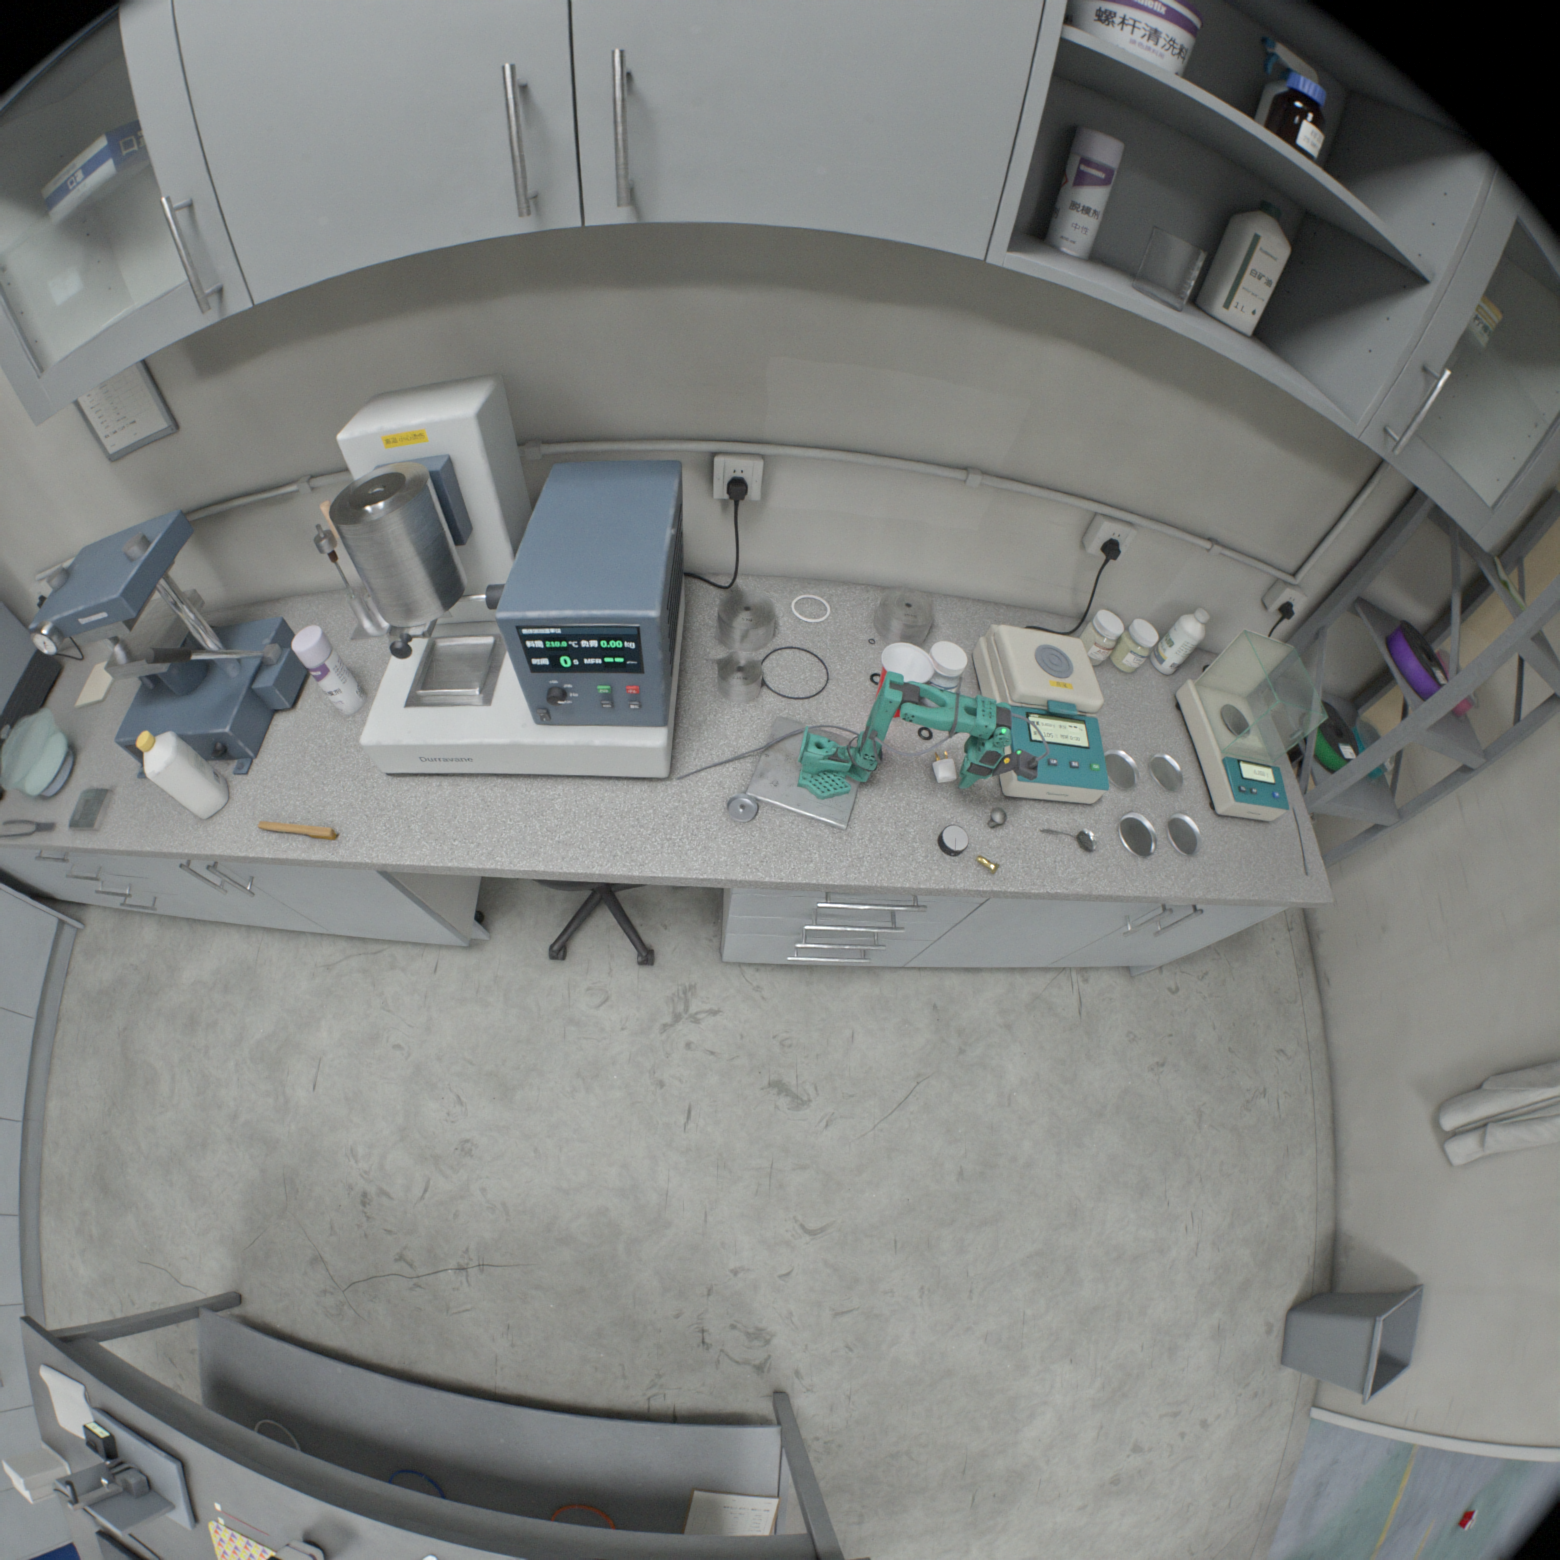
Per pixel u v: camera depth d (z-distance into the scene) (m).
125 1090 1.480
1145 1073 1.638
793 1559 0.591
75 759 1.027
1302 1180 1.448
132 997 1.614
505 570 0.884
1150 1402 1.188
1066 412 0.771
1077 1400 1.226
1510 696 0.787
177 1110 1.482
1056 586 1.152
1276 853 1.005
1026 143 0.245
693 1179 1.527
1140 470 0.836
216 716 0.933
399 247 0.363
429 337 0.693
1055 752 0.965
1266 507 0.807
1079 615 1.219
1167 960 1.567
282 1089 1.551
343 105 0.186
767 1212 1.496
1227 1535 0.836
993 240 0.356
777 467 0.969
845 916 1.226
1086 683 0.963
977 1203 1.500
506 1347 1.312
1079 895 0.964
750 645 1.111
